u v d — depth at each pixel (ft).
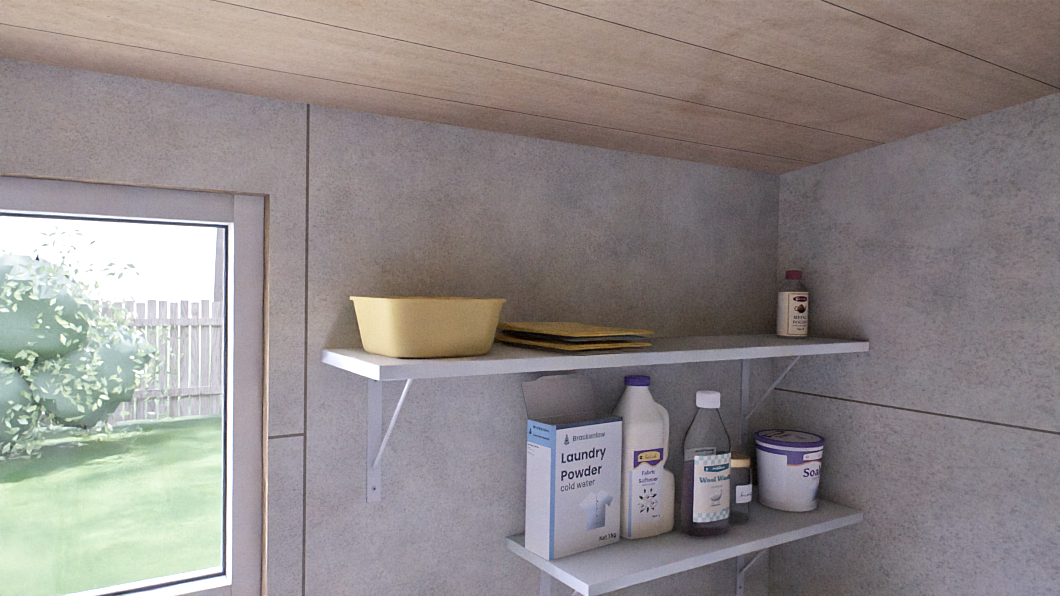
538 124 3.662
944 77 3.308
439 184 3.581
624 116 3.610
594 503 3.707
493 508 3.816
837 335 4.618
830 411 4.660
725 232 4.710
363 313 3.059
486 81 3.072
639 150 4.218
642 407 3.880
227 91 3.032
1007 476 3.788
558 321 4.005
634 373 4.323
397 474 3.512
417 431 3.562
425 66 2.886
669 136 3.979
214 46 2.616
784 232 4.956
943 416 4.063
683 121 3.736
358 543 3.415
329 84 3.015
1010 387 3.776
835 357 4.630
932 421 4.114
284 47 2.654
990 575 3.858
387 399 3.470
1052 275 3.616
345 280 3.338
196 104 2.970
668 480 3.956
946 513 4.049
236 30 2.505
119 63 2.714
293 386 3.225
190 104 2.958
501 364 2.966
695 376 4.605
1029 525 3.702
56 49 2.575
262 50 2.669
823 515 4.323
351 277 3.353
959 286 3.990
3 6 2.268
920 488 4.172
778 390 4.998
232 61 2.748
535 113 3.498
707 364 4.661
